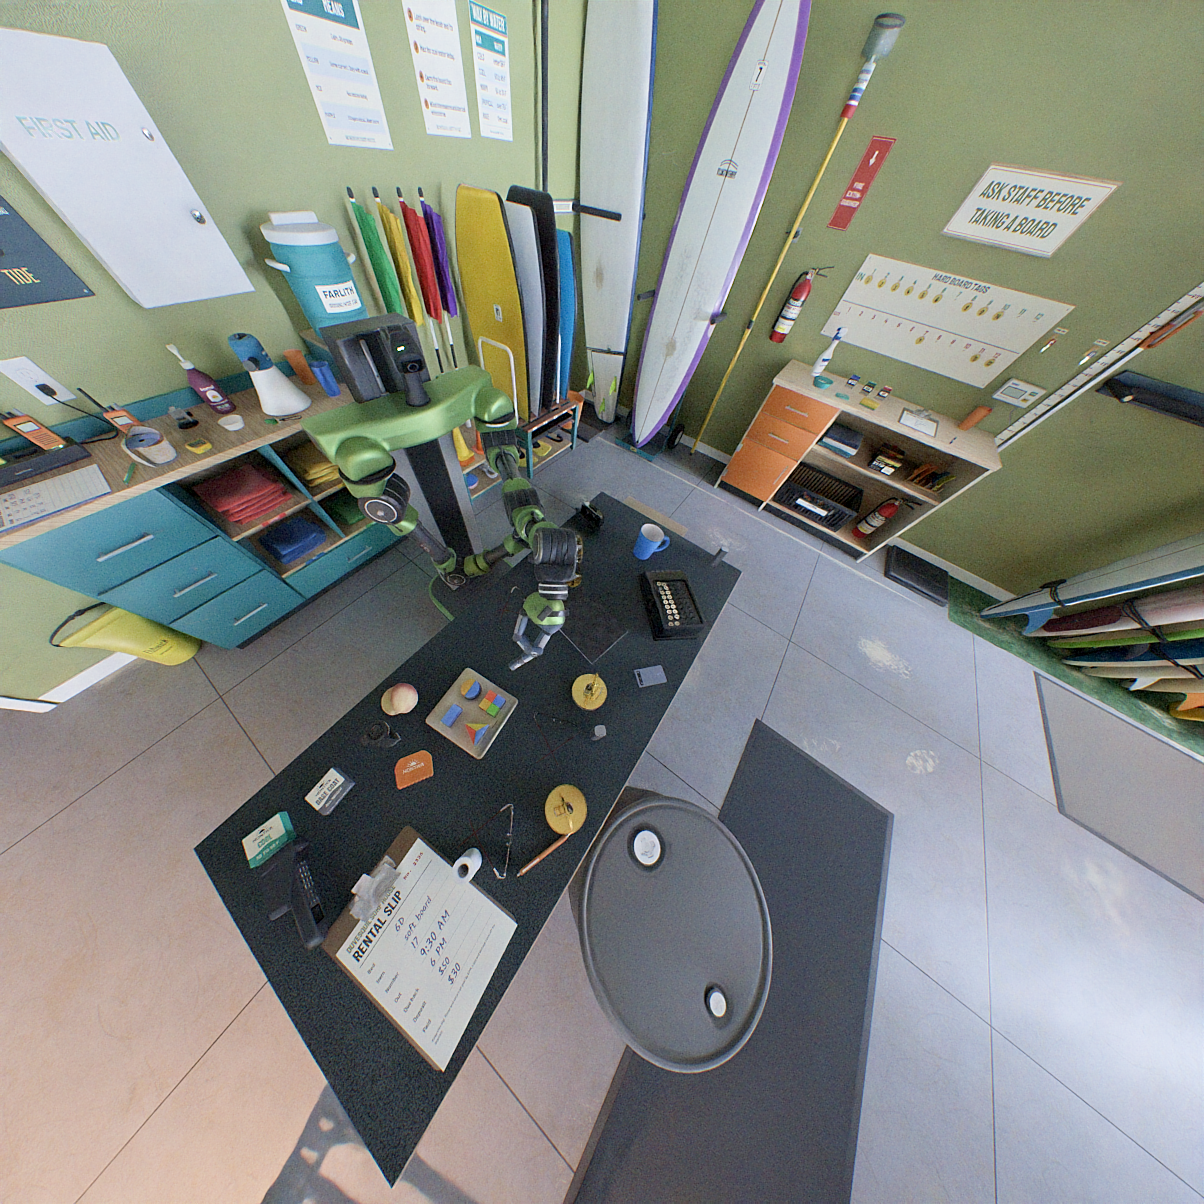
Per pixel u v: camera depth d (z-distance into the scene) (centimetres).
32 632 118.1
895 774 151.5
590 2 140.4
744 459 233.6
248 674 150.1
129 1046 88.4
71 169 73.1
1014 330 149.5
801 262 179.1
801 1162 87.8
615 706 80.0
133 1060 87.2
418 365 65.0
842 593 214.4
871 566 232.4
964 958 115.8
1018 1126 94.4
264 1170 79.9
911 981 111.2
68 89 68.0
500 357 188.9
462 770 69.2
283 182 106.6
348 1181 80.3
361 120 111.9
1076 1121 95.7
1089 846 140.7
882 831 137.0
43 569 88.1
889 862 131.2
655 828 72.5
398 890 57.1
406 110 119.3
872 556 238.8
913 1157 89.8
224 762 129.6
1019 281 140.7
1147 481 153.9
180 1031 90.9
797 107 145.8
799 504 234.0
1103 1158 92.0
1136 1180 90.1
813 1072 97.4
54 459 93.2
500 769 70.0
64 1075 84.5
